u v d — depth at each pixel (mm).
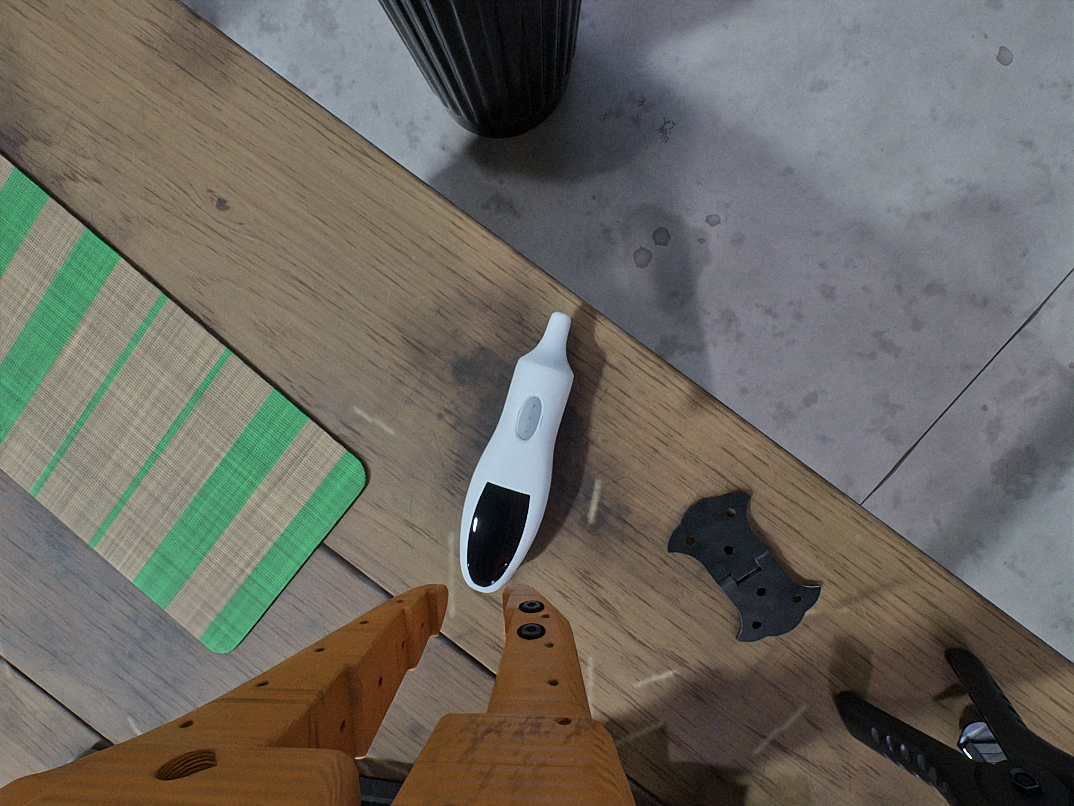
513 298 206
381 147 991
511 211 977
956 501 945
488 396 211
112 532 235
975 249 896
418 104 974
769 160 917
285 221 213
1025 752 154
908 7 867
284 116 208
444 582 223
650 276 962
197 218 217
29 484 238
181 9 208
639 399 205
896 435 944
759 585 202
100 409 229
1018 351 906
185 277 221
